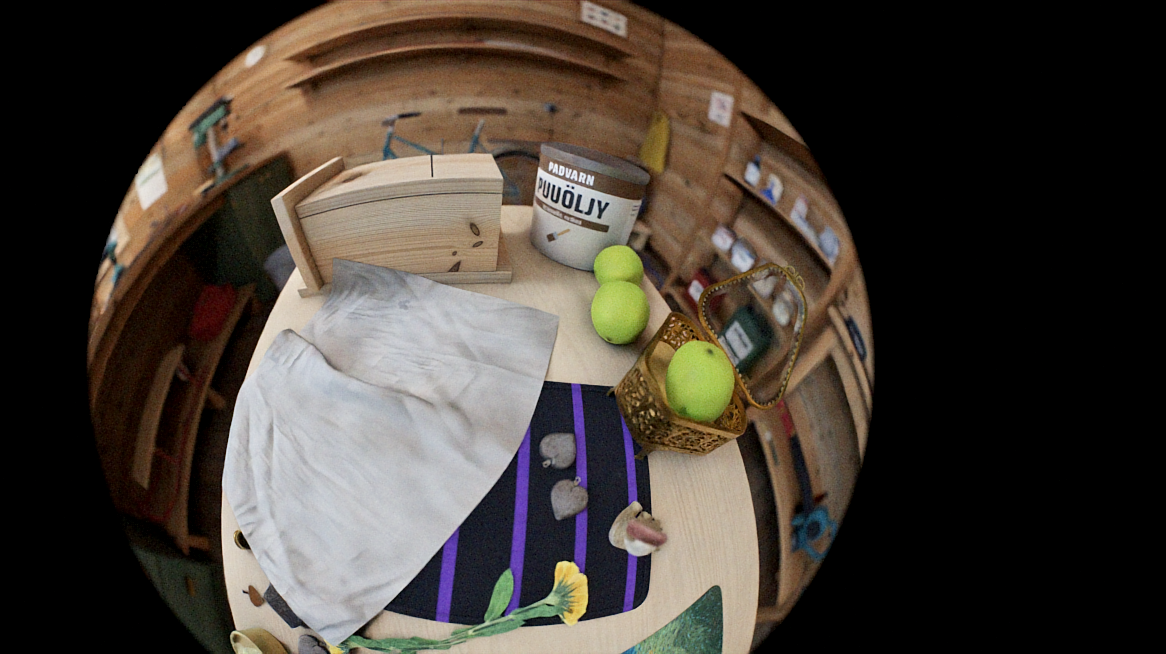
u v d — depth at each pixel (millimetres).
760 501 624
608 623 117
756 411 613
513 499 182
